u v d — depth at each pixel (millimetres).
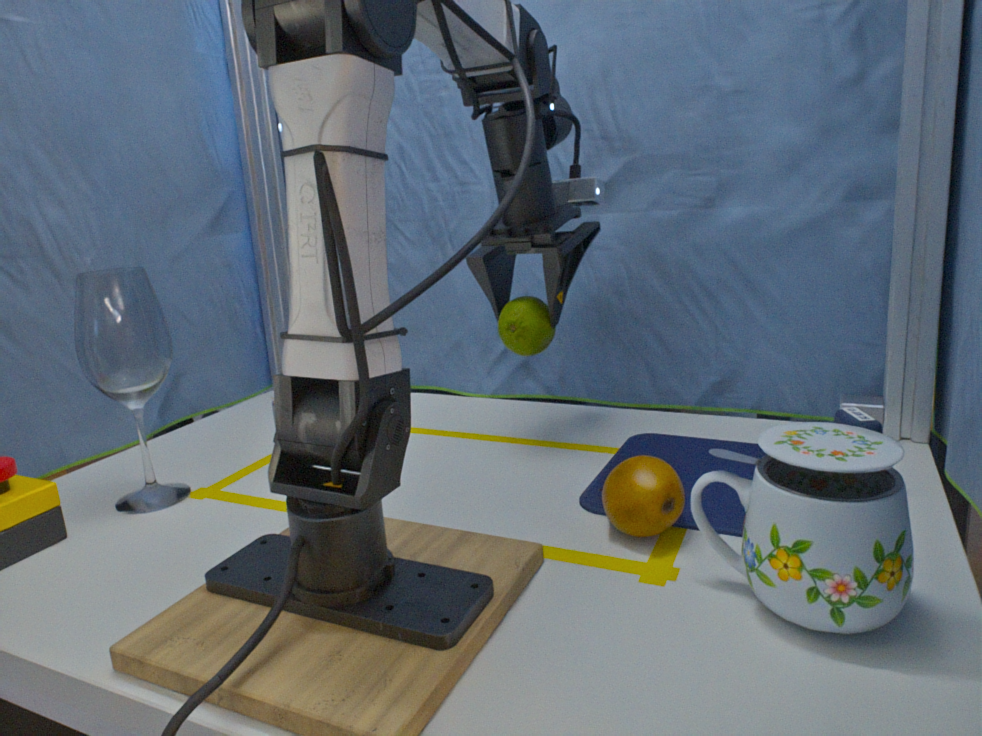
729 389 836
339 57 414
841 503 400
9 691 507
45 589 548
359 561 454
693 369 847
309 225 438
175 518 657
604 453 741
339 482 462
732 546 541
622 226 838
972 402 572
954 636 423
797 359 791
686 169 799
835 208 739
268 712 386
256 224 1018
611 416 854
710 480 474
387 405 453
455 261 456
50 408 786
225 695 399
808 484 477
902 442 715
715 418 822
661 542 553
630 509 536
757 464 456
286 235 1036
